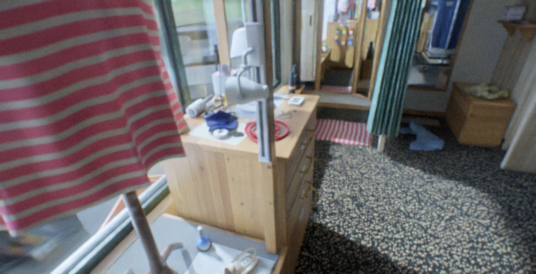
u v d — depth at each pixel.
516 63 2.358
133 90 0.471
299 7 2.885
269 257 1.042
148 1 0.499
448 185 2.037
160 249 1.099
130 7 0.439
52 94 0.370
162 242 1.130
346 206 1.885
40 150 0.398
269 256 1.046
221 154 0.977
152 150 0.546
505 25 2.459
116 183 0.485
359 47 3.022
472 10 2.579
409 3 1.794
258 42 0.615
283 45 2.885
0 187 0.398
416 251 1.537
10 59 0.331
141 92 0.489
